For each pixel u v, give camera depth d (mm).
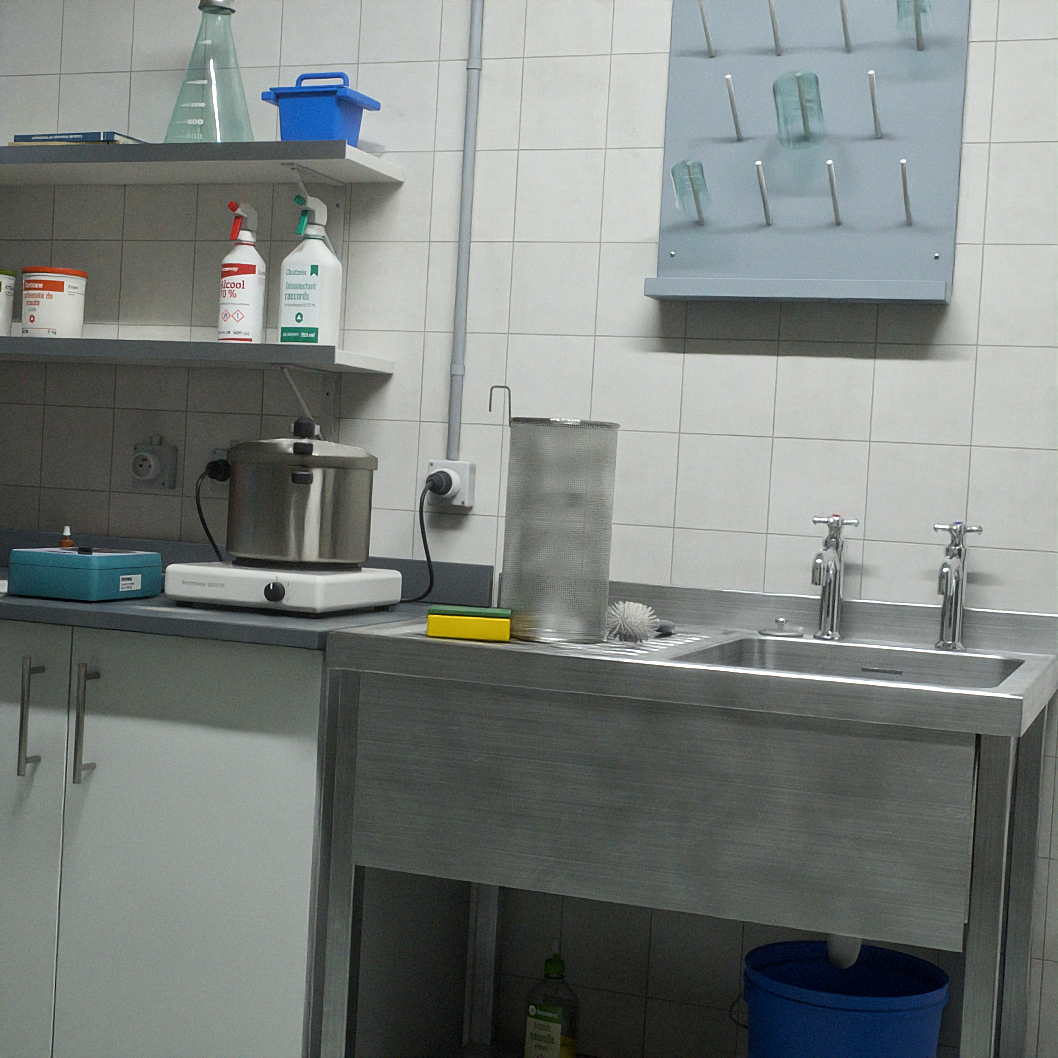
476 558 2906
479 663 2234
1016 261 2597
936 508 2640
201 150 2830
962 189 2624
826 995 2311
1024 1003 2542
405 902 2662
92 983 2491
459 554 2917
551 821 2207
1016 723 2000
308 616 2492
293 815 2375
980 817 2036
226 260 2896
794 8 2699
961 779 2028
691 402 2774
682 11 2763
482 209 2898
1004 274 2603
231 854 2409
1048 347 2581
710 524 2764
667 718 2152
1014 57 2596
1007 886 2607
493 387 2440
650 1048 2805
